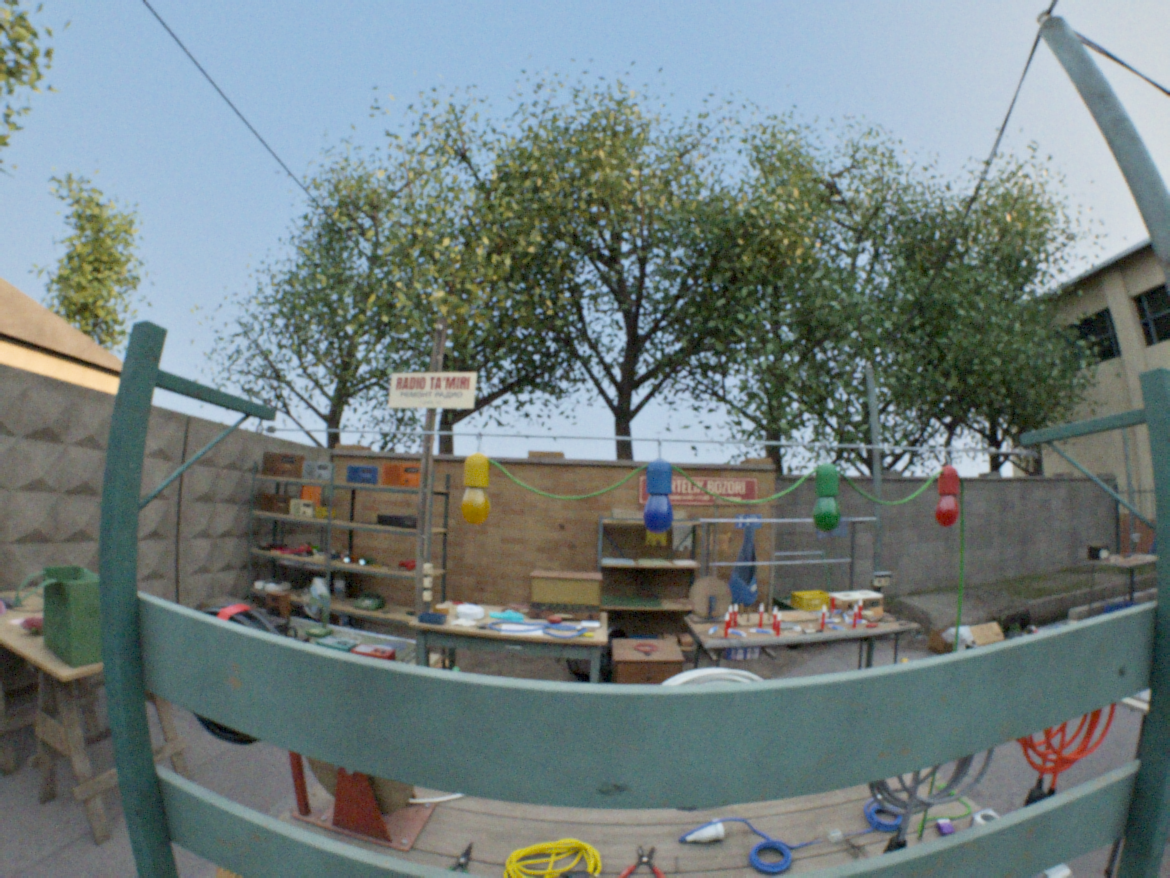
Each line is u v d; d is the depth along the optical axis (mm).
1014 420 6037
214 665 358
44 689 804
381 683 355
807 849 589
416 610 2565
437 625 2285
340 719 349
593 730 345
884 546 5405
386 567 3169
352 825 595
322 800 668
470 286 5546
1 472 1131
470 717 349
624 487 4505
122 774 296
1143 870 228
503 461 4550
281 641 366
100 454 1762
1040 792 370
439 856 584
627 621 4303
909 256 8155
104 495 350
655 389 7721
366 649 2373
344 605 3078
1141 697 730
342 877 317
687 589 4332
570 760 341
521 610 2826
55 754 807
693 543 4368
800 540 5471
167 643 362
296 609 3869
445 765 342
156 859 286
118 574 344
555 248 7011
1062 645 328
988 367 5045
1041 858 279
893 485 5526
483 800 790
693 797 331
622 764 339
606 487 4510
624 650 2452
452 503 4530
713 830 662
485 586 4394
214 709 350
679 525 4431
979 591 4272
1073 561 5152
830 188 8912
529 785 337
